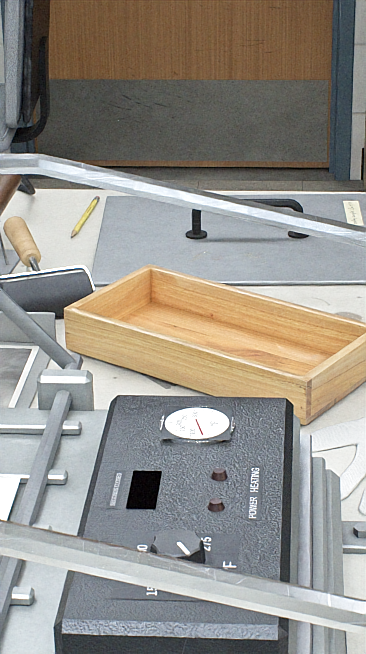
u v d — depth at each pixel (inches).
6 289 67.21
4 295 49.33
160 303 68.69
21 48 134.21
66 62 177.38
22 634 37.71
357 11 169.21
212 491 40.85
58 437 45.99
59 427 46.38
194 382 61.49
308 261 73.46
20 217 73.24
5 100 136.26
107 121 179.98
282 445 43.01
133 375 63.36
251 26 173.88
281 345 64.61
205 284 66.68
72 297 67.79
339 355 59.93
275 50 174.84
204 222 78.41
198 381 61.34
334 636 43.13
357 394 61.45
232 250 74.91
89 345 64.35
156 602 36.32
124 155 181.61
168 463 42.24
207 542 38.57
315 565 45.24
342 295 70.33
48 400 48.59
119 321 63.18
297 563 42.05
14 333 65.91
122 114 179.47
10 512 42.86
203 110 178.49
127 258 74.24
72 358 50.17
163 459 42.45
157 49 175.87
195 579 29.34
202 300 67.10
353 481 54.98
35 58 137.58
